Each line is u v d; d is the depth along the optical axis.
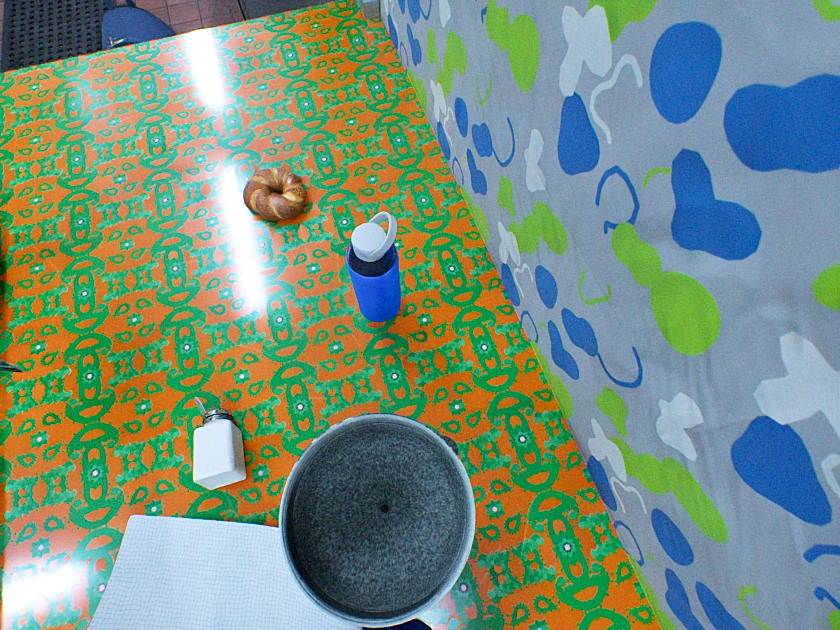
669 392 0.397
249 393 0.667
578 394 0.582
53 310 0.719
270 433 0.645
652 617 0.559
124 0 2.256
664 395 0.405
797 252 0.249
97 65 0.930
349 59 0.937
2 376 0.677
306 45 0.953
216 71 0.924
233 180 0.817
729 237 0.289
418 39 0.781
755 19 0.234
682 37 0.278
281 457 0.632
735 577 0.385
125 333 0.704
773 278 0.268
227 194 0.805
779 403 0.290
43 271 0.746
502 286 0.735
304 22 0.981
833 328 0.242
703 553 0.420
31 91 0.902
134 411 0.657
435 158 0.837
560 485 0.618
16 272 0.745
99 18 2.193
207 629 0.544
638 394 0.446
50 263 0.751
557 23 0.394
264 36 0.964
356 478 0.558
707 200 0.297
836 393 0.251
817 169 0.226
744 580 0.375
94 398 0.664
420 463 0.553
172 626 0.549
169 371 0.680
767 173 0.252
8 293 0.730
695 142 0.292
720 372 0.331
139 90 0.903
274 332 0.704
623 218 0.386
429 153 0.841
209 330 0.706
